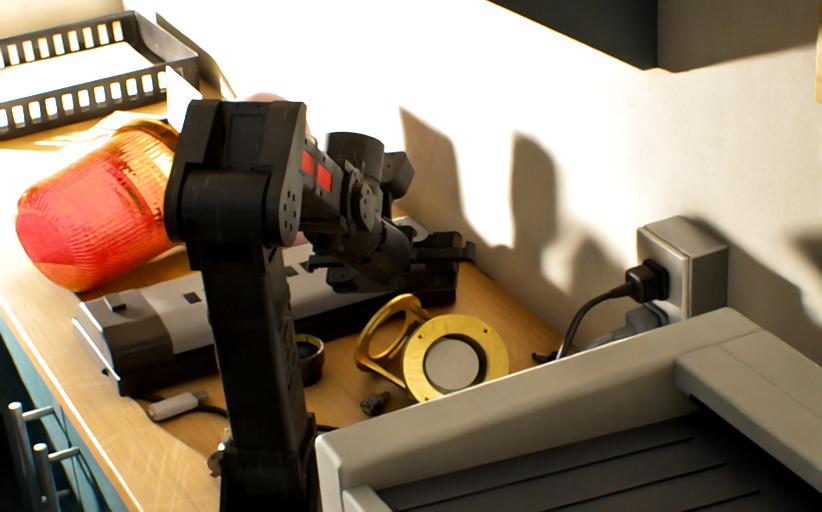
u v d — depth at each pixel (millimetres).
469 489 1218
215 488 1564
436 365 1608
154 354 1697
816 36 1249
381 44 1963
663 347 1303
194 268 1254
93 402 1707
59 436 1907
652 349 1301
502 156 1768
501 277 1857
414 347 1589
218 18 2459
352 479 1200
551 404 1253
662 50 1438
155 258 1973
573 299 1719
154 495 1561
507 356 1605
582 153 1614
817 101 1249
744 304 1440
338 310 1781
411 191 2010
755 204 1382
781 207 1351
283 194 1226
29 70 2630
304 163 1343
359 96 2068
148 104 2525
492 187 1811
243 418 1341
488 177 1812
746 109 1354
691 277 1432
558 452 1266
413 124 1948
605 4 1401
